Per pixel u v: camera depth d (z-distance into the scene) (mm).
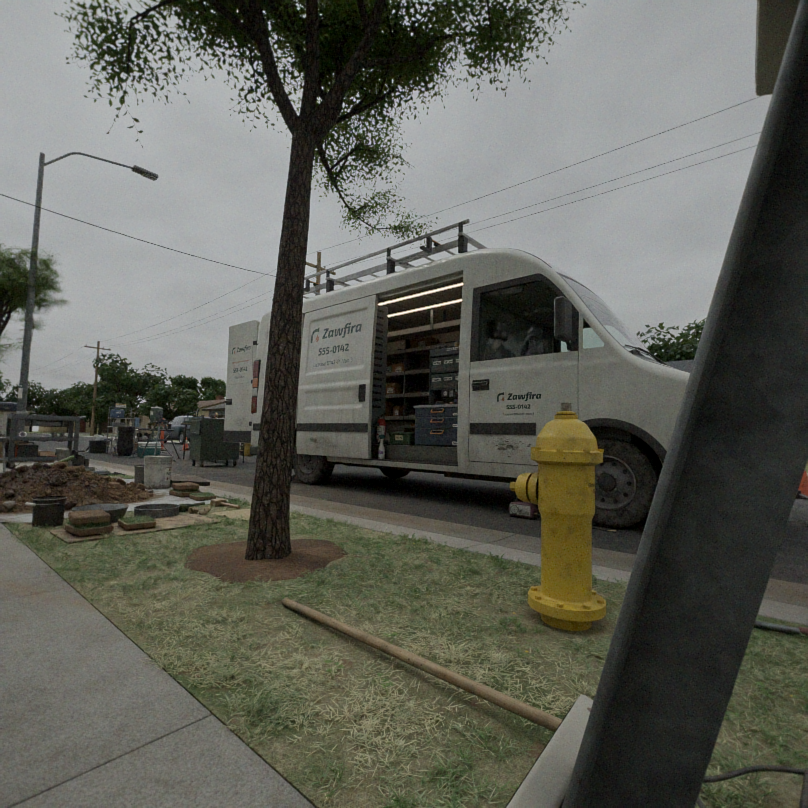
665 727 148
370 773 878
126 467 7917
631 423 3277
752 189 121
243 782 828
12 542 2512
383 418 5544
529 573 2215
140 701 1068
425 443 4767
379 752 936
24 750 897
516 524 3481
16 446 6948
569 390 3579
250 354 6985
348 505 4226
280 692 1145
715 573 143
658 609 152
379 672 1254
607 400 3394
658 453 3154
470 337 4247
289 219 2712
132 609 1651
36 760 871
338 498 4671
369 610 1687
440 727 1022
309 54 2795
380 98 3752
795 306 136
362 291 5366
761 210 142
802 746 987
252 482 5984
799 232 136
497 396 3997
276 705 1082
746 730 1038
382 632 1492
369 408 5077
